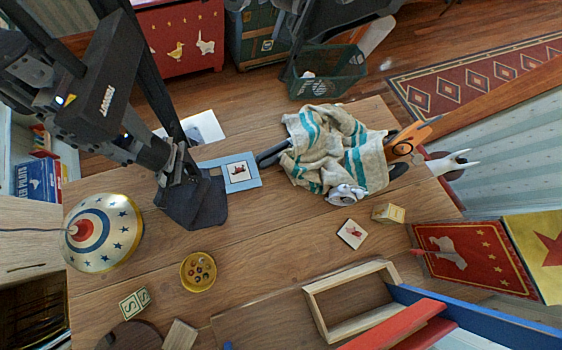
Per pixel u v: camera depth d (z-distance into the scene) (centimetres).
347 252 36.6
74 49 134.8
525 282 23.3
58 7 113.0
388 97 138.4
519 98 67.7
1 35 14.9
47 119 13.6
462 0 170.5
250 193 40.0
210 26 111.2
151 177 41.0
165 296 34.3
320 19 15.0
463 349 27.6
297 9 16.0
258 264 35.9
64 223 28.3
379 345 21.2
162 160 22.4
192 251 36.5
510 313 30.8
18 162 102.7
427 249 34.2
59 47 9.3
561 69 58.8
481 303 34.7
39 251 68.6
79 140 16.4
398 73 144.8
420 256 35.6
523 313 30.1
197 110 134.7
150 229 37.8
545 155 67.0
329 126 44.2
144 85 35.7
